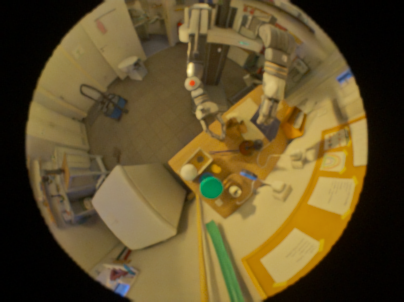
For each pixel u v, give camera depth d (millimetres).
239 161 438
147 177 667
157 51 1671
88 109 1371
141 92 1439
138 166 663
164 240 380
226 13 190
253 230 221
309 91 613
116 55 891
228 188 388
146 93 1434
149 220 393
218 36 336
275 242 109
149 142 1307
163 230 385
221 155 408
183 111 1385
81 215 399
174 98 1418
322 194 83
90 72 762
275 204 248
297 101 886
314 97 464
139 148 1291
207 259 194
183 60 1583
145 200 446
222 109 1169
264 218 235
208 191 287
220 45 544
